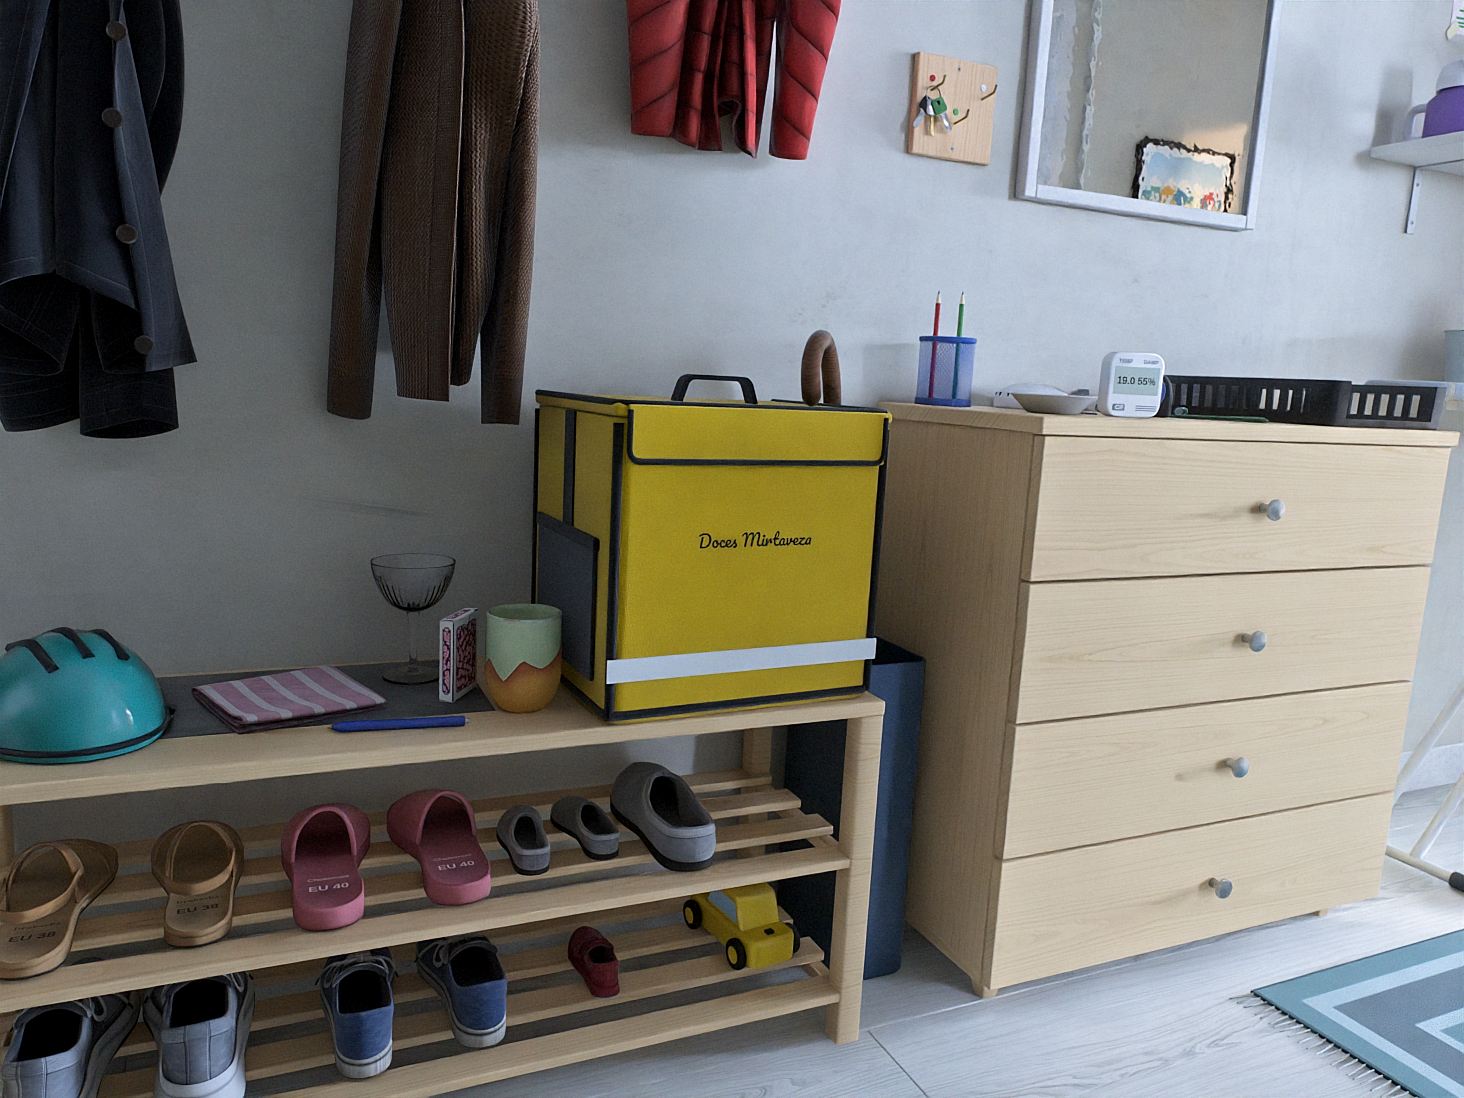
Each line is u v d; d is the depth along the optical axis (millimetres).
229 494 1239
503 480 1370
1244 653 1460
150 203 1031
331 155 1223
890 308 1565
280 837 1266
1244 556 1427
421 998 1376
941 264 1589
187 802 1278
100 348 1069
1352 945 1634
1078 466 1280
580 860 1246
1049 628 1305
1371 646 1573
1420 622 1613
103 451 1179
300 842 1210
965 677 1398
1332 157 1888
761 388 1500
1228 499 1396
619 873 1538
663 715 1145
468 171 1162
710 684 1168
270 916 1099
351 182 1137
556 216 1341
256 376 1230
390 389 1294
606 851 1245
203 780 962
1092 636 1337
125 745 975
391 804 1382
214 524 1238
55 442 1159
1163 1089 1272
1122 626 1356
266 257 1213
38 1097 969
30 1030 1123
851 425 1187
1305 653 1514
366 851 1230
